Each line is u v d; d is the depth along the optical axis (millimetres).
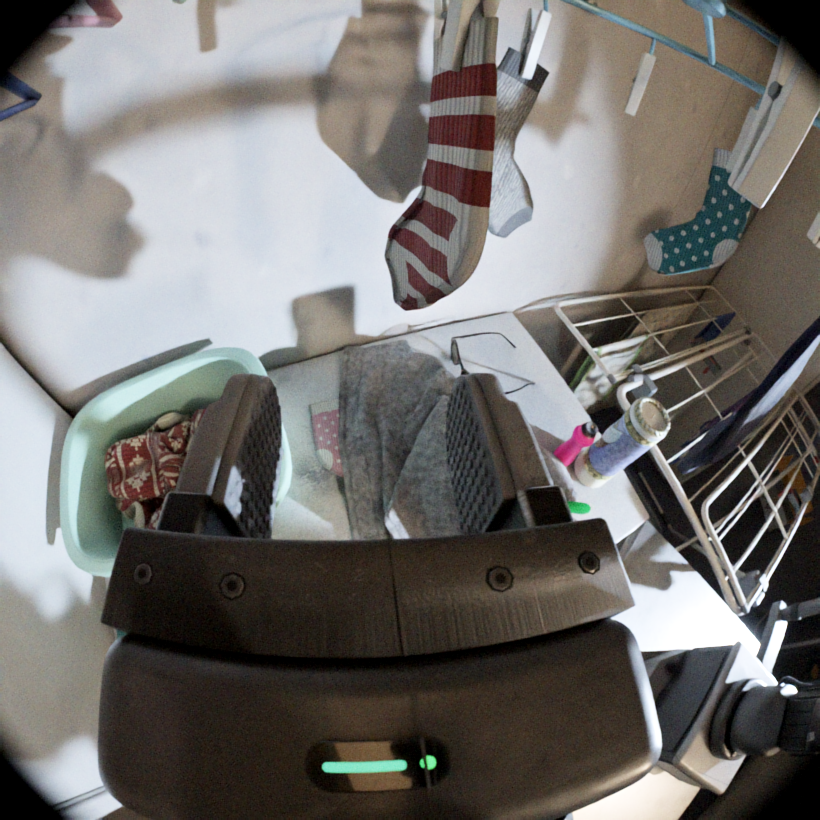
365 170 361
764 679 243
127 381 405
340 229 421
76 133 159
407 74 267
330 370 582
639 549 538
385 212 424
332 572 51
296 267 442
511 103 231
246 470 80
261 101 242
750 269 817
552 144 398
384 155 351
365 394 541
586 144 408
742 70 247
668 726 274
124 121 184
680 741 233
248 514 79
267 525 94
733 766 172
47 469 318
